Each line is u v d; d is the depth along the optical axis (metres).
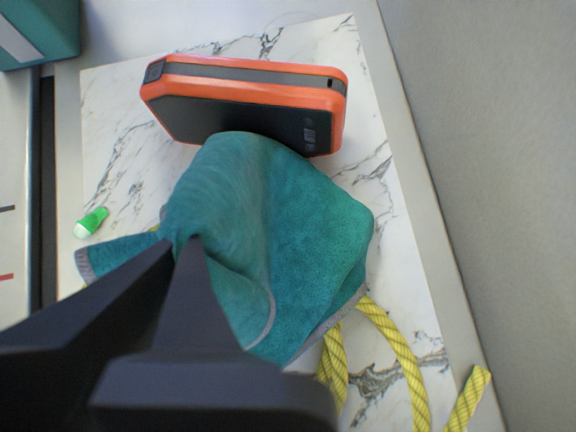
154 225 0.275
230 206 0.152
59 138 0.303
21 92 0.317
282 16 0.314
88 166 0.292
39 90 0.329
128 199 0.282
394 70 0.292
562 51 0.239
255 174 0.207
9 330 0.077
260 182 0.219
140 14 0.328
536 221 0.300
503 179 0.335
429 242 0.256
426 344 0.239
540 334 0.325
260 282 0.190
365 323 0.245
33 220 0.290
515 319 0.362
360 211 0.234
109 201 0.283
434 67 0.434
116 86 0.309
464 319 0.241
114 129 0.299
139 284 0.097
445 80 0.412
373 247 0.257
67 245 0.278
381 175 0.270
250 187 0.189
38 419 0.068
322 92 0.207
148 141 0.293
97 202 0.284
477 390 0.222
